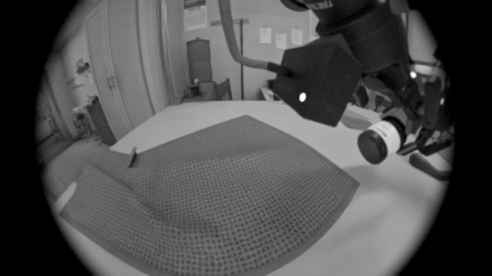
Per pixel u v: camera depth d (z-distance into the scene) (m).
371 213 0.106
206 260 0.084
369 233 0.083
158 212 0.127
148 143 0.282
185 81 1.285
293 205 0.146
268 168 0.213
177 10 0.828
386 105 0.829
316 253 0.086
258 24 0.983
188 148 0.264
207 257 0.087
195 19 0.944
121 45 0.644
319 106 0.059
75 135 1.471
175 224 0.106
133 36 0.618
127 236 0.084
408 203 0.086
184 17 0.922
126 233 0.087
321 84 0.053
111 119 1.050
